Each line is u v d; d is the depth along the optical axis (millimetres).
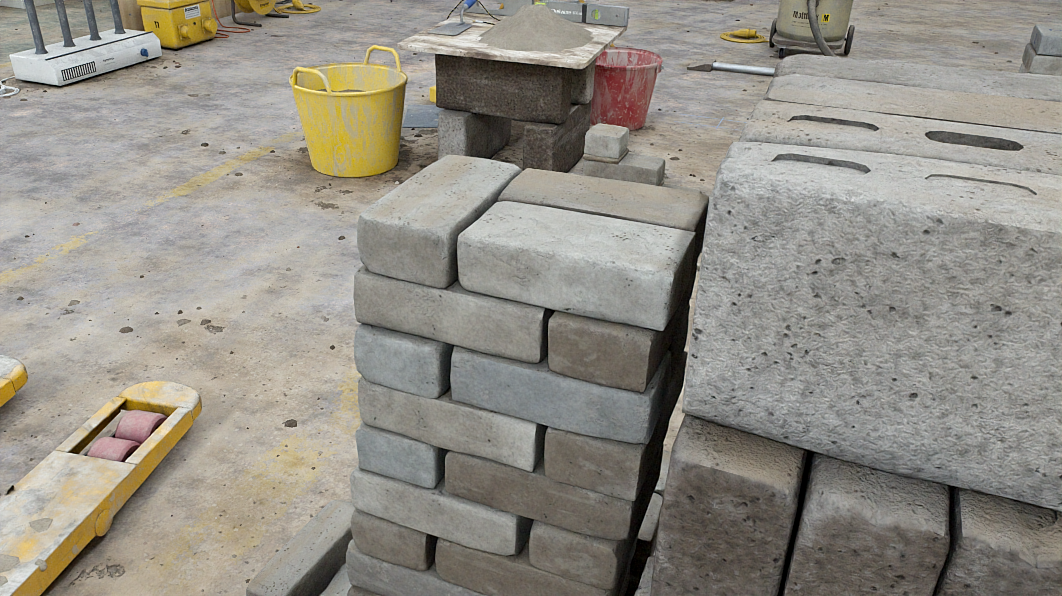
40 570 1302
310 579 1287
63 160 2993
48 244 2425
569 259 817
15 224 2534
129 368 1904
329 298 2196
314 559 1295
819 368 634
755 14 5526
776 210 593
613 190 956
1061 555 591
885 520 622
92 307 2130
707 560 701
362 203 2732
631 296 810
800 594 674
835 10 4311
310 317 2112
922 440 630
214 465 1630
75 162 2979
